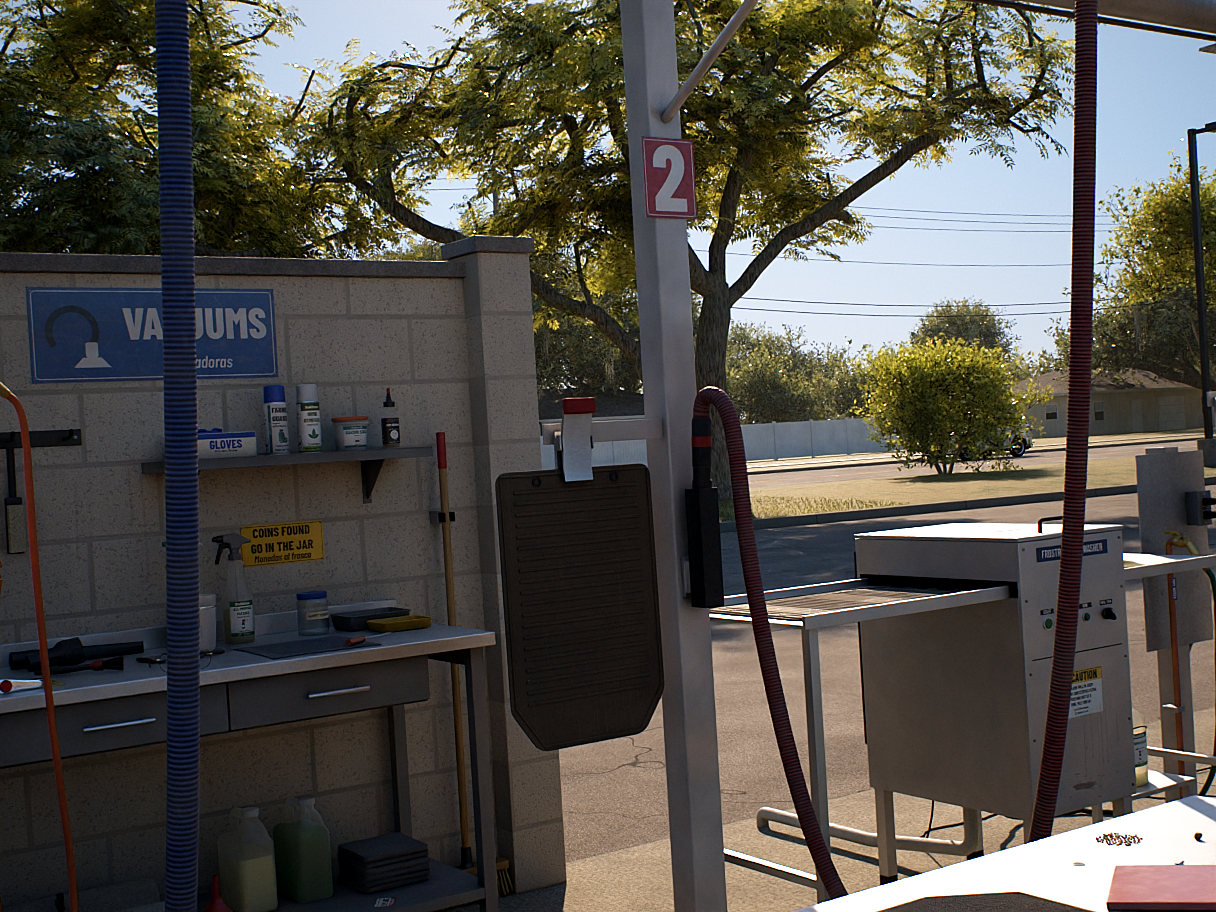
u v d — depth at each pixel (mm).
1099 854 2199
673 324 3837
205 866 4354
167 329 1981
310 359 4572
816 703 3799
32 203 21107
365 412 4668
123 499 4251
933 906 1978
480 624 4872
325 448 4592
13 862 4064
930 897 2016
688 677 3835
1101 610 4332
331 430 4604
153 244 22710
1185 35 5313
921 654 4468
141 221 22869
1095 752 4302
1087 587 4301
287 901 4179
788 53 25631
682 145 3863
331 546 4594
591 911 4585
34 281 4133
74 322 4186
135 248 22250
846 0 25900
